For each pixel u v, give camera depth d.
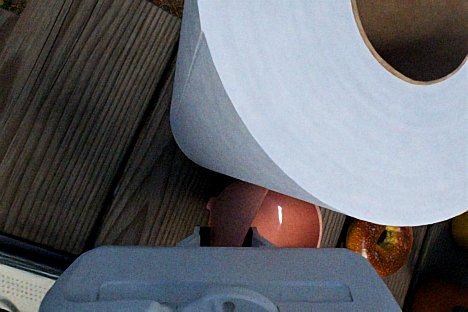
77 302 0.120
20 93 0.236
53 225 0.243
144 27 0.266
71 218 0.247
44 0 0.241
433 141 0.069
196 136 0.123
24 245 0.233
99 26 0.254
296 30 0.058
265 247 0.183
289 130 0.057
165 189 0.272
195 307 0.119
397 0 0.092
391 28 0.099
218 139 0.085
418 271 0.372
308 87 0.058
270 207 0.295
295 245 0.287
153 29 0.268
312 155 0.059
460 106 0.072
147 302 0.116
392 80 0.065
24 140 0.237
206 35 0.052
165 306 0.123
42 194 0.241
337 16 0.061
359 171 0.062
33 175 0.239
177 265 0.159
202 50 0.057
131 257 0.165
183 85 0.098
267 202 0.294
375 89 0.064
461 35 0.077
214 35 0.052
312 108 0.059
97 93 0.253
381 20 0.101
